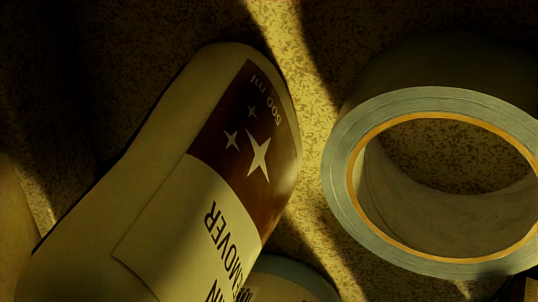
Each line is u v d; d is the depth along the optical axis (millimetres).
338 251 412
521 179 337
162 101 302
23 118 348
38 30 347
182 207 260
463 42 287
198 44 343
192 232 261
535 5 279
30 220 397
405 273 407
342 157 302
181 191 262
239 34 332
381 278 416
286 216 405
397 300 425
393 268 407
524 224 307
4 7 320
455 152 339
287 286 407
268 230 327
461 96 264
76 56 373
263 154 313
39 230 402
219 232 279
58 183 387
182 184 264
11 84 335
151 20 342
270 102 322
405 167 354
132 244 236
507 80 270
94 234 235
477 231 330
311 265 428
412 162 351
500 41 289
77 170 403
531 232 297
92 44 364
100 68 373
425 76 272
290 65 335
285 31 323
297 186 387
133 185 256
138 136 287
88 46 366
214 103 296
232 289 292
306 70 334
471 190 351
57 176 385
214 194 278
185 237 257
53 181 382
